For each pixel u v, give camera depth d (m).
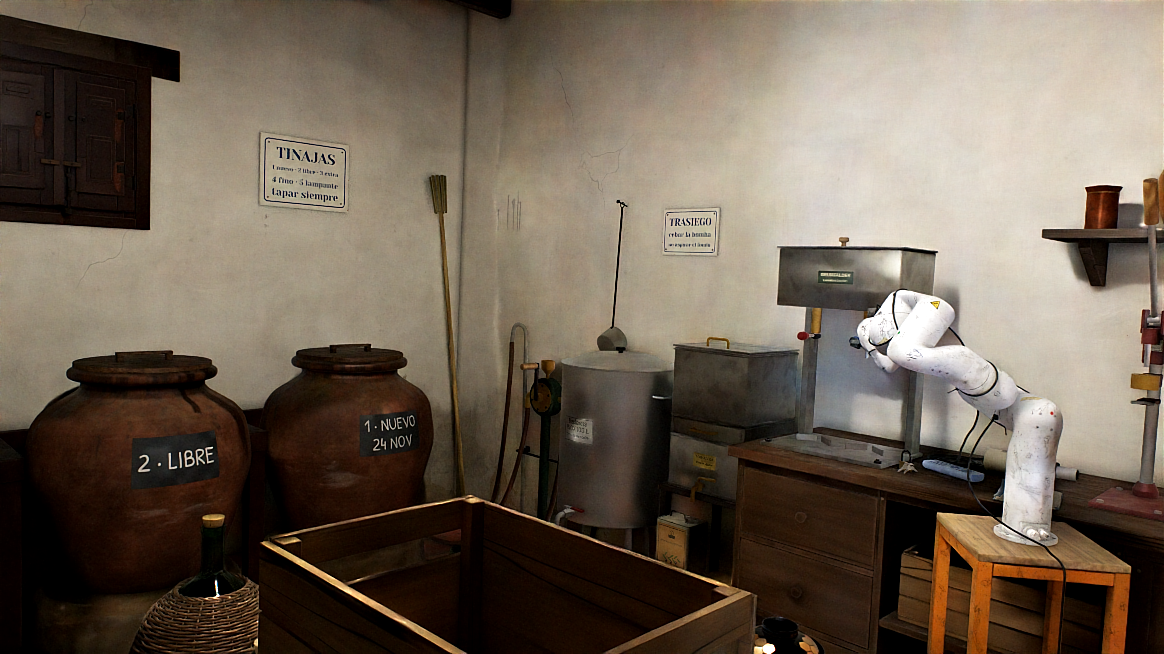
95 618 2.867
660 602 1.001
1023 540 1.771
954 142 2.772
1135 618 1.931
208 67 3.685
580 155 4.030
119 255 3.485
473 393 4.667
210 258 3.750
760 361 2.910
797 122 3.189
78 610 2.879
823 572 2.499
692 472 3.037
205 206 3.718
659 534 2.998
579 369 3.208
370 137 4.275
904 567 2.371
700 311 3.528
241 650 1.591
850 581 2.437
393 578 1.154
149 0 3.497
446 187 4.528
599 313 3.956
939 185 2.809
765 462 2.609
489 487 4.574
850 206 3.038
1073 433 2.531
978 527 1.881
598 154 3.944
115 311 3.490
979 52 2.711
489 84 4.524
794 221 3.203
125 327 3.522
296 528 3.585
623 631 1.044
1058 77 2.547
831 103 3.087
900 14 2.896
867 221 2.992
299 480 3.457
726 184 3.426
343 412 3.440
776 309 3.264
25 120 3.170
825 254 2.618
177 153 3.617
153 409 2.941
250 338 3.908
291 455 3.433
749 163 3.346
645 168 3.737
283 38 3.914
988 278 2.701
